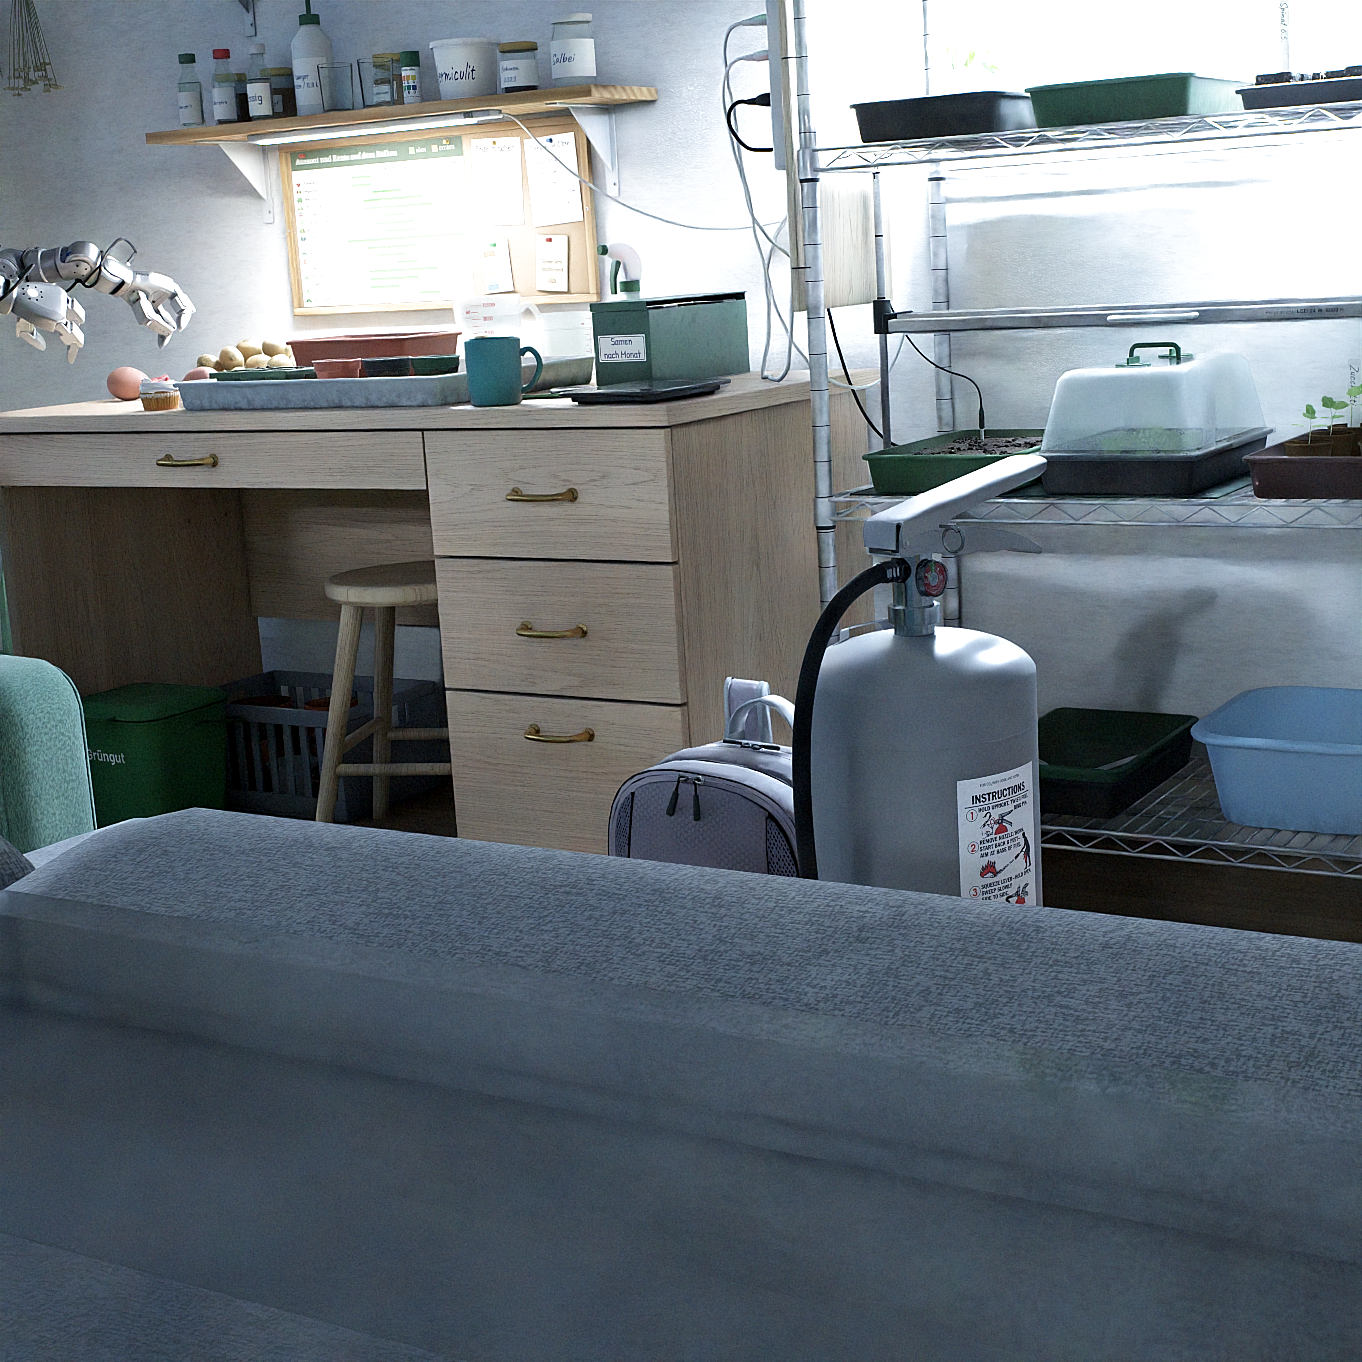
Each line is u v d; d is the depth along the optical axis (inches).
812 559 128.29
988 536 71.61
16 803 80.18
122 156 164.37
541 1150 15.62
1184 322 112.27
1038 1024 14.41
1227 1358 12.70
